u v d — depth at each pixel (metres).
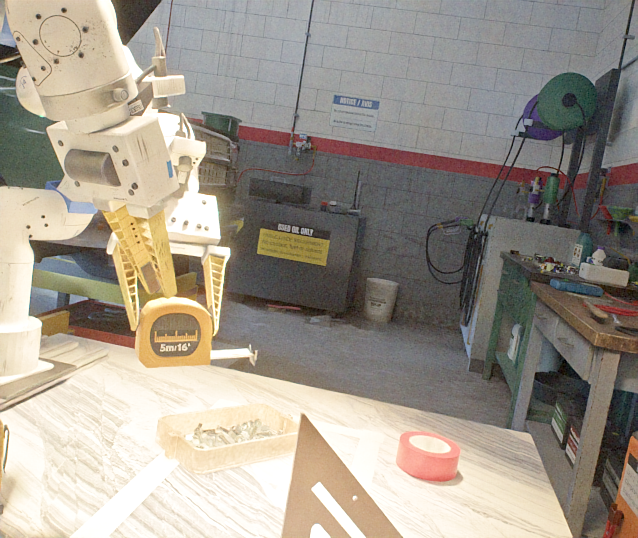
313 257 5.529
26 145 2.546
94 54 0.493
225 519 0.723
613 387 1.875
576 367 2.084
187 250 0.739
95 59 0.495
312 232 5.510
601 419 1.888
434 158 5.968
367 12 5.946
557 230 4.406
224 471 0.837
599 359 1.893
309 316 5.614
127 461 0.821
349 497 0.607
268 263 5.600
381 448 0.998
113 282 4.314
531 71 5.759
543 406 3.268
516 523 0.826
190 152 0.703
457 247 6.009
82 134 0.540
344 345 4.782
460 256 6.012
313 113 6.114
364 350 4.730
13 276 0.953
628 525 1.648
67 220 1.013
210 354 0.668
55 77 0.492
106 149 0.531
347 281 5.500
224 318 5.019
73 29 0.478
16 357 0.958
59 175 2.543
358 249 5.770
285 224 5.543
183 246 0.731
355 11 5.963
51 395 0.994
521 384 3.008
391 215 6.082
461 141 5.914
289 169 6.202
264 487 0.812
